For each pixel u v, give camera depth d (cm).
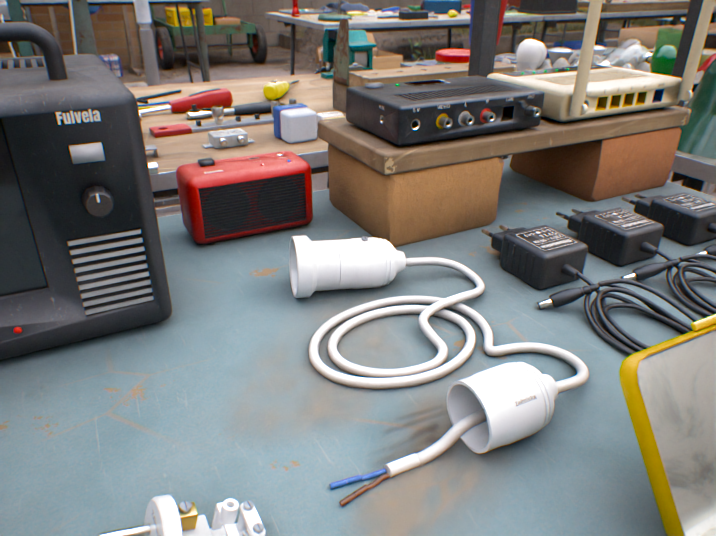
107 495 26.4
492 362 35.4
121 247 35.2
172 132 81.3
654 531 25.0
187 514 22.8
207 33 579.8
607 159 57.9
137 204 34.1
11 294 33.4
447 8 289.8
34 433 29.8
